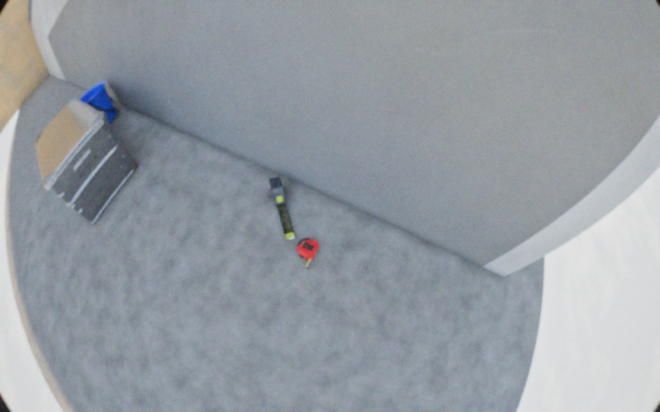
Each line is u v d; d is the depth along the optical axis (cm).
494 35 25.4
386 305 68.9
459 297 70.7
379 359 59.7
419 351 61.1
